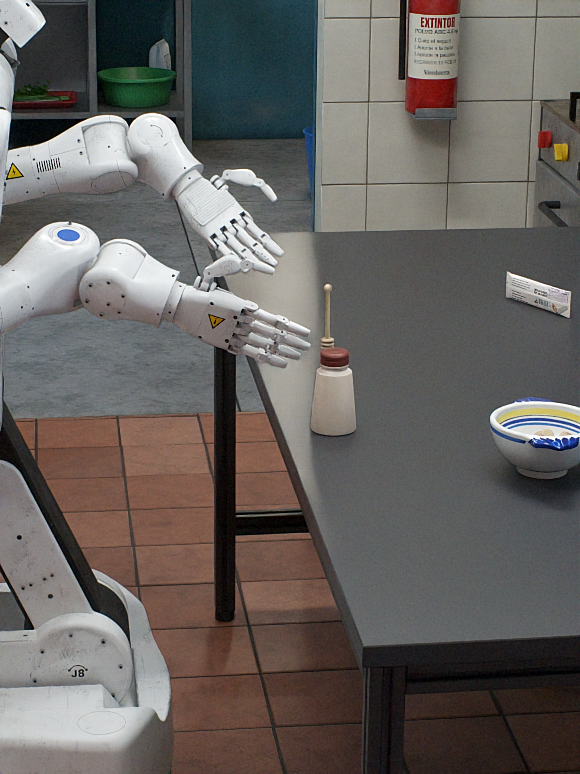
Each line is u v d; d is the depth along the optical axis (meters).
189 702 3.466
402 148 4.709
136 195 7.279
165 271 2.538
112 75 7.969
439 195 4.759
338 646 3.685
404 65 4.560
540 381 2.778
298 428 2.579
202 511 4.320
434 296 3.196
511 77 4.686
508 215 4.798
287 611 3.831
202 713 3.428
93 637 2.701
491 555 2.184
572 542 2.222
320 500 2.336
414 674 2.001
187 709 3.442
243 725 3.389
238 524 3.731
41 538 2.681
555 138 4.514
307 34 8.204
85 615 2.717
